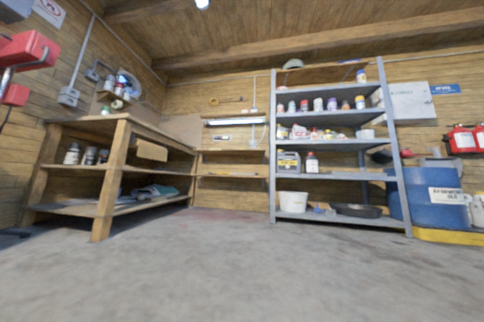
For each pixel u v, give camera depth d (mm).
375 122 1464
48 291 411
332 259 648
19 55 641
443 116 1394
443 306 416
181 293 424
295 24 1425
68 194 1114
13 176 865
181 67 1862
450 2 1207
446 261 672
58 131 985
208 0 1149
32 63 653
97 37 1286
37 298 387
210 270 535
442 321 369
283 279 503
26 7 792
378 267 600
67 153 996
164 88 2174
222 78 2024
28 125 916
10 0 742
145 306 377
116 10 1290
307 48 1525
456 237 893
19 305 365
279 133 1355
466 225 926
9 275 468
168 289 437
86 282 451
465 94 1395
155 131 1062
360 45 1613
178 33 1562
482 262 677
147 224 1012
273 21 1406
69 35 1100
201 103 2008
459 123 1277
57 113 1045
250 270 545
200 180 1790
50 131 956
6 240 699
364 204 1363
